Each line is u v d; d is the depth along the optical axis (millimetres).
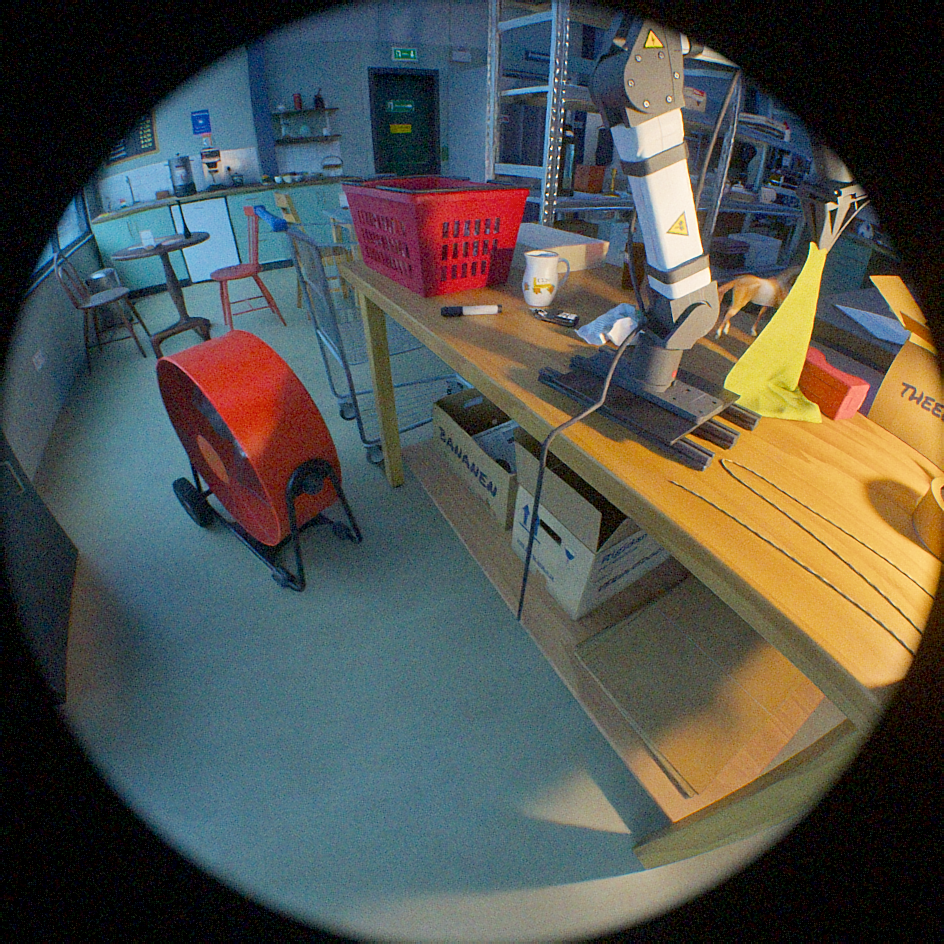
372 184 1120
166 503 1676
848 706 292
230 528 1507
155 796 861
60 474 1811
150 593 1333
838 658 300
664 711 903
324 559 1474
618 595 1185
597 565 982
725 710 896
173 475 1817
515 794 931
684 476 479
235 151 4275
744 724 867
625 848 832
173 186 3894
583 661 1002
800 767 389
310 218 4495
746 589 364
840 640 313
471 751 1008
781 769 448
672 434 496
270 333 3110
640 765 842
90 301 2561
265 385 1064
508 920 725
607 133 5648
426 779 956
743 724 867
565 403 603
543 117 4823
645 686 950
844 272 3278
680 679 960
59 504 1650
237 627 1257
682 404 532
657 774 826
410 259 940
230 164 4328
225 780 922
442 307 920
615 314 792
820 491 459
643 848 766
